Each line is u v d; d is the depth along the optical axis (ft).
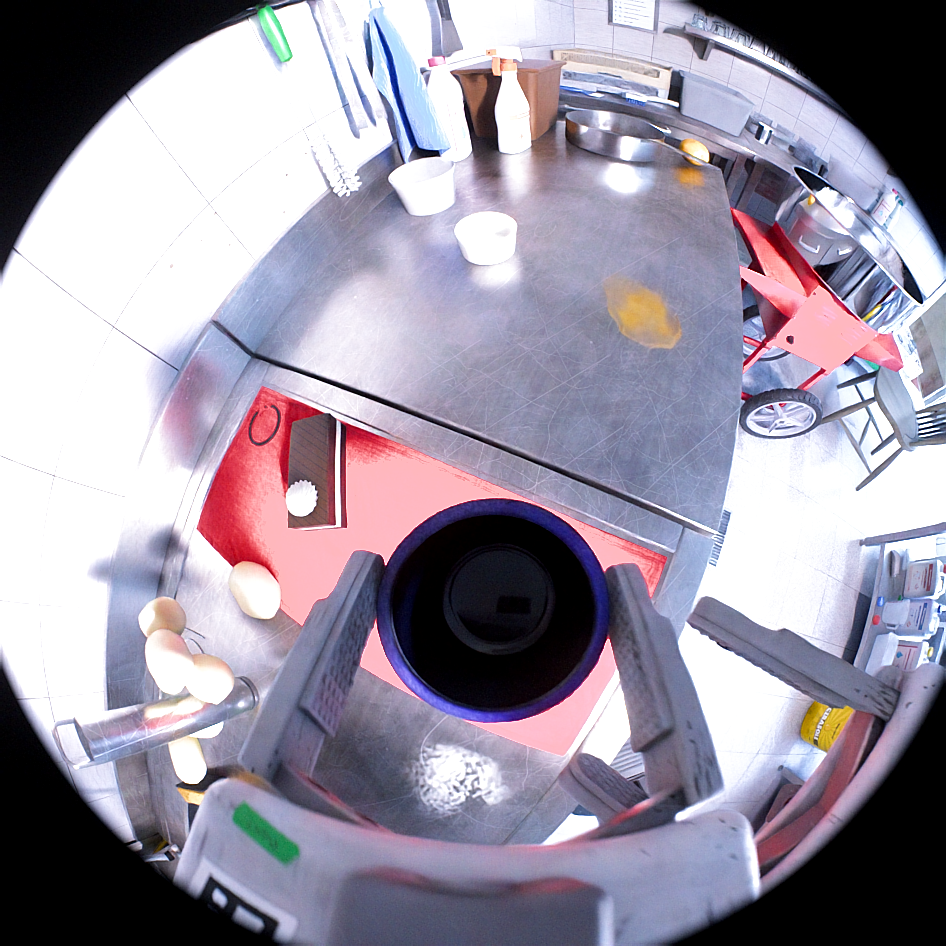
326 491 1.011
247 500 1.199
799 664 0.174
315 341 1.347
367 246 1.496
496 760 0.842
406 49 0.717
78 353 0.543
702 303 1.163
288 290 1.418
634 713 0.234
